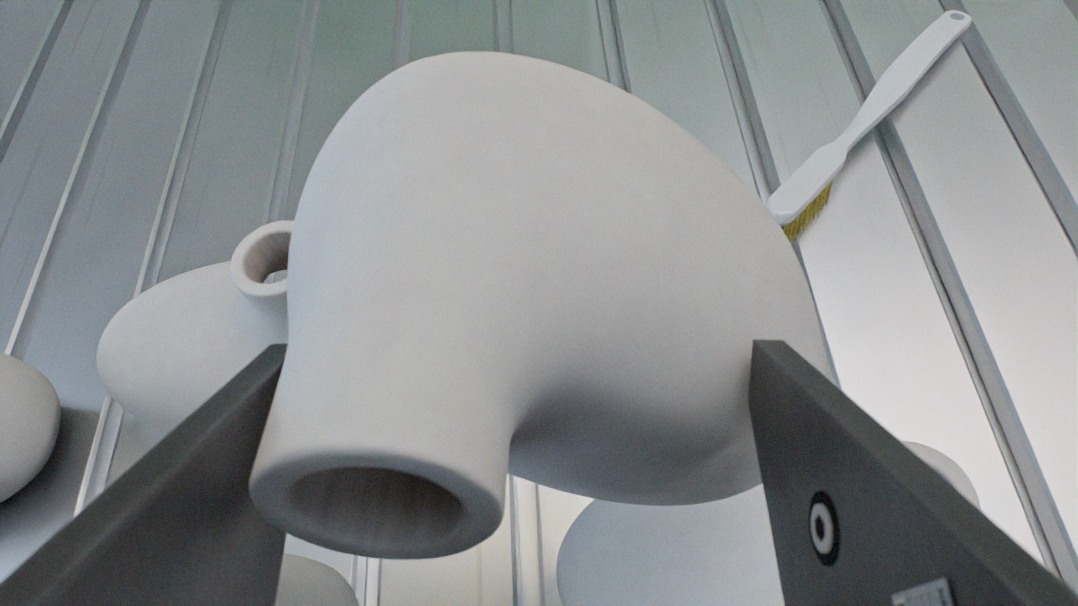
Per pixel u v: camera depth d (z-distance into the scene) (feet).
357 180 0.313
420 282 0.284
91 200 1.220
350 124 0.345
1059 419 0.831
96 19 1.496
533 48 1.274
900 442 0.240
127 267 1.132
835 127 1.096
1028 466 0.822
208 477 0.247
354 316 0.279
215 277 0.844
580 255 0.314
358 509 0.311
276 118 1.265
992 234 0.967
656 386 0.344
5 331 1.097
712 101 1.155
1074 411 0.834
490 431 0.276
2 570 0.900
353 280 0.289
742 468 0.407
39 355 1.065
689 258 0.338
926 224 1.008
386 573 0.839
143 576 0.204
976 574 0.176
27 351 1.072
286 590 0.623
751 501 0.634
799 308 0.398
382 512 0.314
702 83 1.178
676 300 0.333
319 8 1.415
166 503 0.218
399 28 1.384
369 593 0.869
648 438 0.365
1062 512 0.780
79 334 1.076
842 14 1.226
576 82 0.361
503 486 0.278
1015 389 0.856
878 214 1.006
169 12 1.474
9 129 1.367
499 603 0.807
